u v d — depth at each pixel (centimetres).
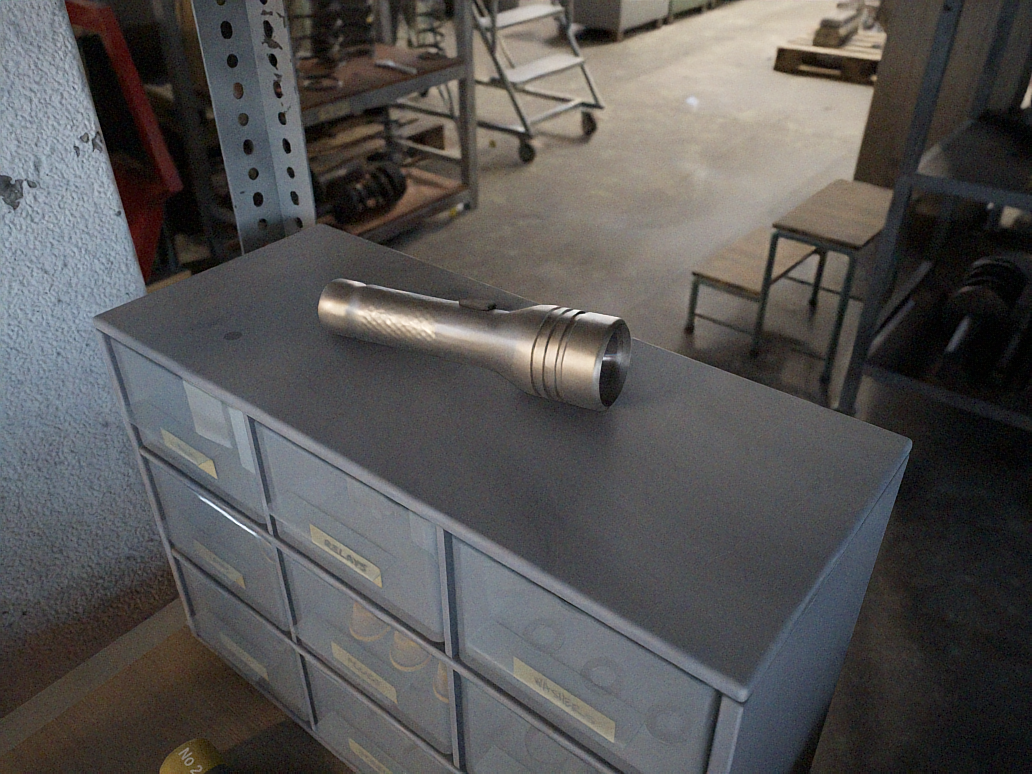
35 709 60.3
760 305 253.5
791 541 32.9
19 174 53.2
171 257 294.6
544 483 35.8
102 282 59.9
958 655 170.2
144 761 54.9
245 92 57.7
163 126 367.5
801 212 245.0
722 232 341.2
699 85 523.4
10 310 55.6
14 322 56.1
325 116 283.6
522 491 35.4
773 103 489.5
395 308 42.7
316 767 54.4
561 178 393.4
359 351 44.8
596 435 38.5
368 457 37.4
